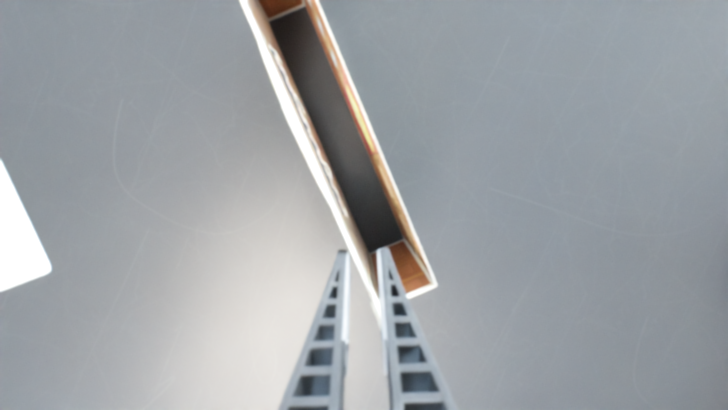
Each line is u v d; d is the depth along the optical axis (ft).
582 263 1.114
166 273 1.074
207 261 1.075
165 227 1.063
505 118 1.069
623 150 1.088
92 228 1.056
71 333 1.080
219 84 1.034
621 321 1.133
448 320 1.115
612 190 1.098
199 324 1.090
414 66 1.048
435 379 0.412
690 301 1.135
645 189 1.101
